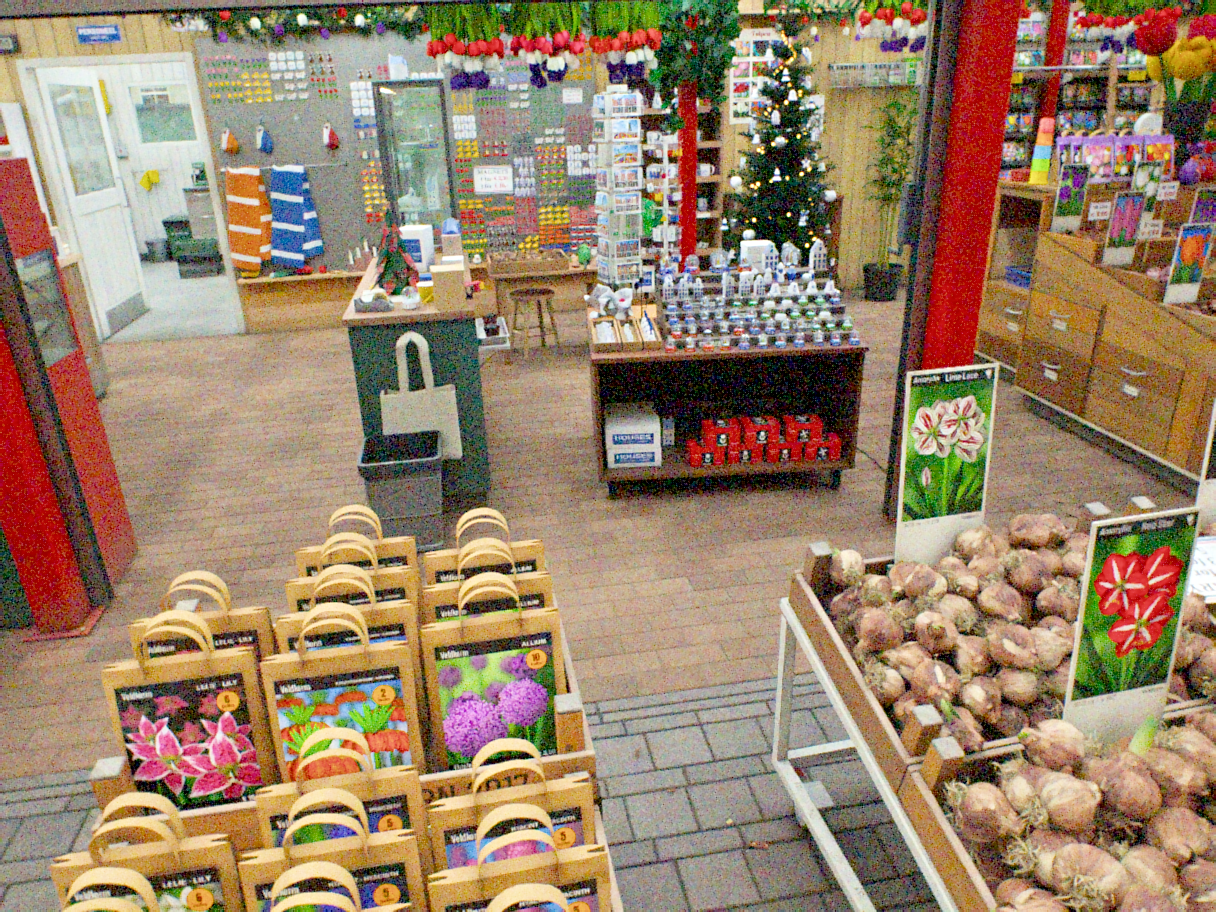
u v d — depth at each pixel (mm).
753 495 3751
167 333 6963
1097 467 3893
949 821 1428
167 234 10305
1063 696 1539
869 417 4595
